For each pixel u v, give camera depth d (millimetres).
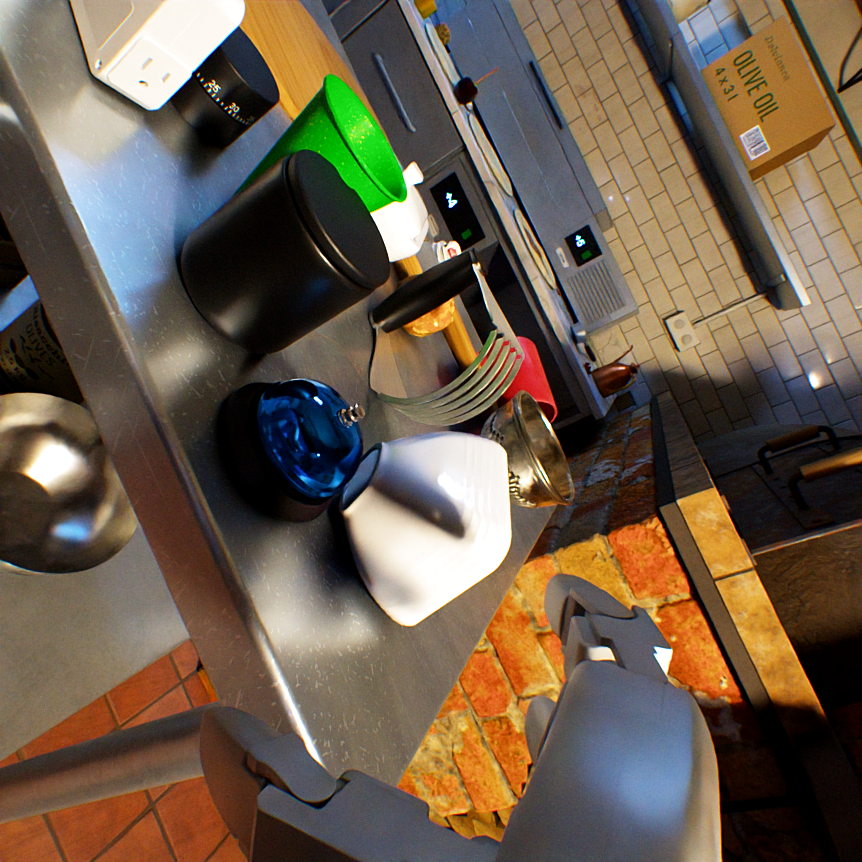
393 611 328
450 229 1887
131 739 364
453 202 1870
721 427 2367
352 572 337
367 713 298
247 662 262
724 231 2260
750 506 990
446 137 1831
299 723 259
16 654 743
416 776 1055
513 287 2547
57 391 884
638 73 2294
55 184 266
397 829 125
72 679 787
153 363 270
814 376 2218
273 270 287
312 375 389
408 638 359
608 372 1905
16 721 715
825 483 938
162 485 266
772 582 1118
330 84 344
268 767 139
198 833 1100
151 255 299
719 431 2372
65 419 848
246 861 1158
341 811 128
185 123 381
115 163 305
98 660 827
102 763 368
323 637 293
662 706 134
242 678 265
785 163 2155
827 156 2105
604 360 2465
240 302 299
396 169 393
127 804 1014
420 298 485
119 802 1005
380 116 1904
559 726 129
